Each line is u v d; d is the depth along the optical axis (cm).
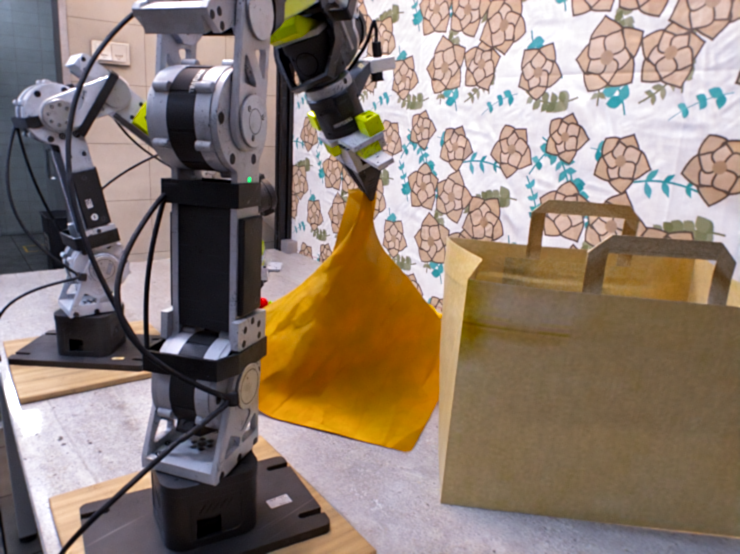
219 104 42.3
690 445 56.0
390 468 66.7
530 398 55.9
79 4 182.0
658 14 80.7
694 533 57.8
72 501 56.3
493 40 104.9
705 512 57.2
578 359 53.8
